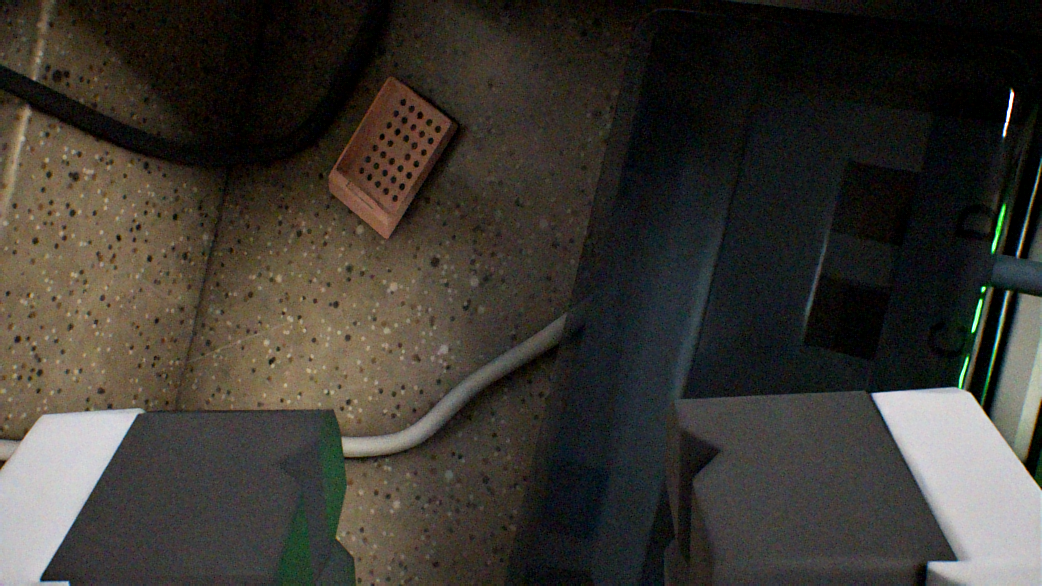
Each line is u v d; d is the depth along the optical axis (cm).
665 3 36.6
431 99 40.0
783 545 5.1
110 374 40.6
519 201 38.3
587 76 37.6
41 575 5.1
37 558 5.2
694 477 5.6
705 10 36.0
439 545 38.5
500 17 39.1
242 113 43.5
